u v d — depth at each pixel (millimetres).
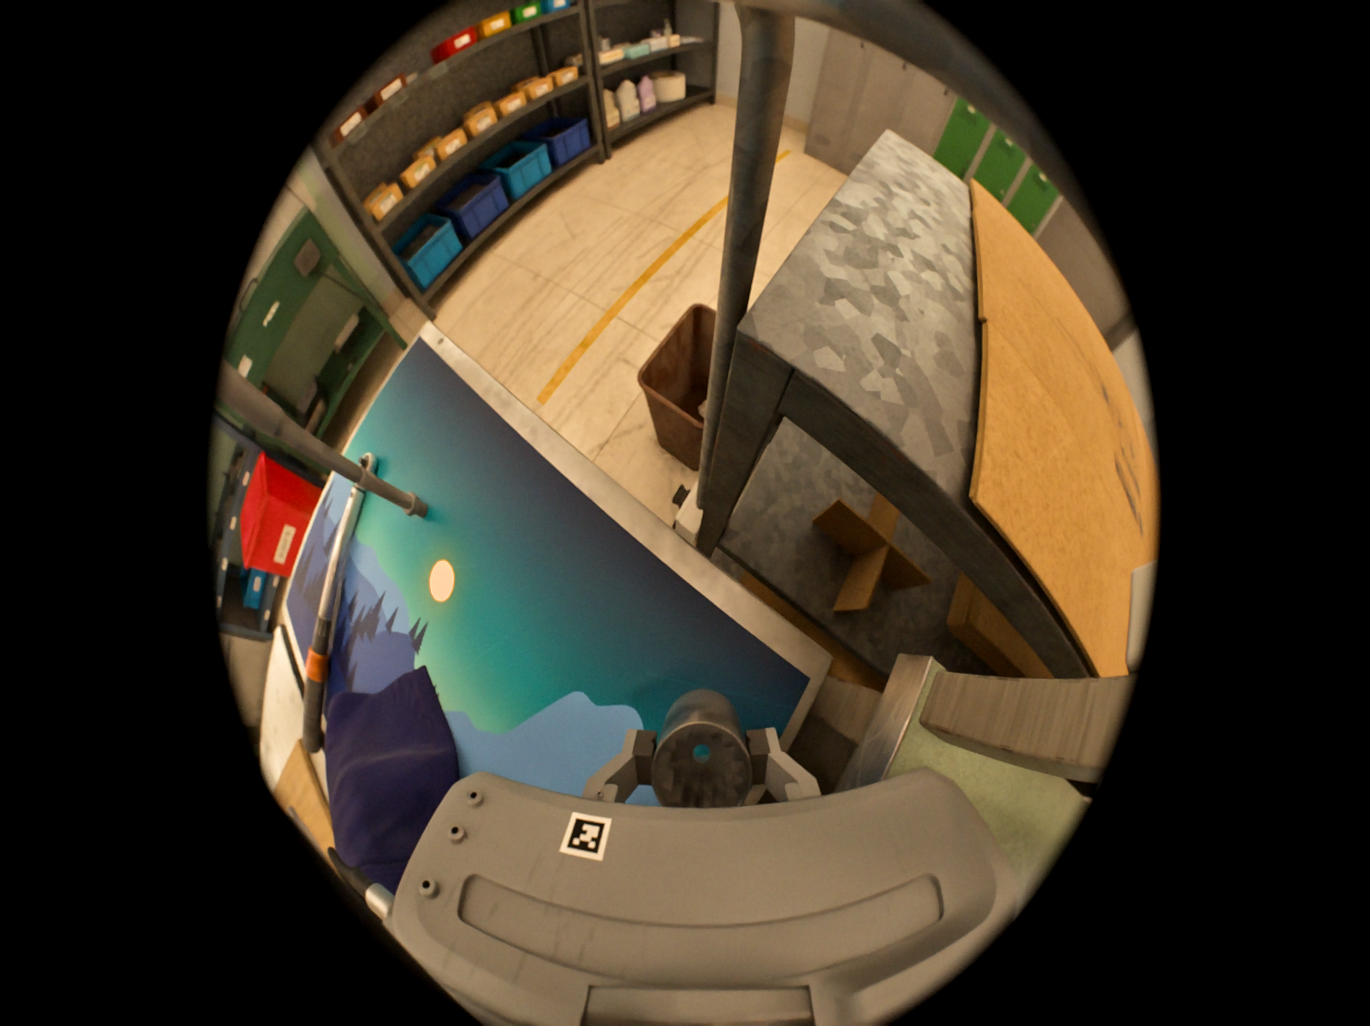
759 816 83
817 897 54
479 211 1190
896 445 133
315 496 895
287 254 408
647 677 210
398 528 235
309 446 113
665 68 1792
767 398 175
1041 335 152
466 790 82
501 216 1299
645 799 186
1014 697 82
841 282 161
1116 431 135
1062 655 111
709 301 1256
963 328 158
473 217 1182
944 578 469
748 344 153
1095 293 894
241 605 612
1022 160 691
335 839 70
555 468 249
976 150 905
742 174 103
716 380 230
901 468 140
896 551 387
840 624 455
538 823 78
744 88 74
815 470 520
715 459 281
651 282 1288
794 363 143
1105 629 88
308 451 113
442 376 278
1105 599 94
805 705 204
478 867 58
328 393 945
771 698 205
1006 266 174
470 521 237
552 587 225
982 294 156
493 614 218
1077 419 131
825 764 645
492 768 187
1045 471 118
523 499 242
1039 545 106
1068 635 103
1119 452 128
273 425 82
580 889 60
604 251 1355
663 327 1215
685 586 226
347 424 1135
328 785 102
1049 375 139
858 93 1155
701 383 1111
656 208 1457
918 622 451
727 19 1300
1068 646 103
